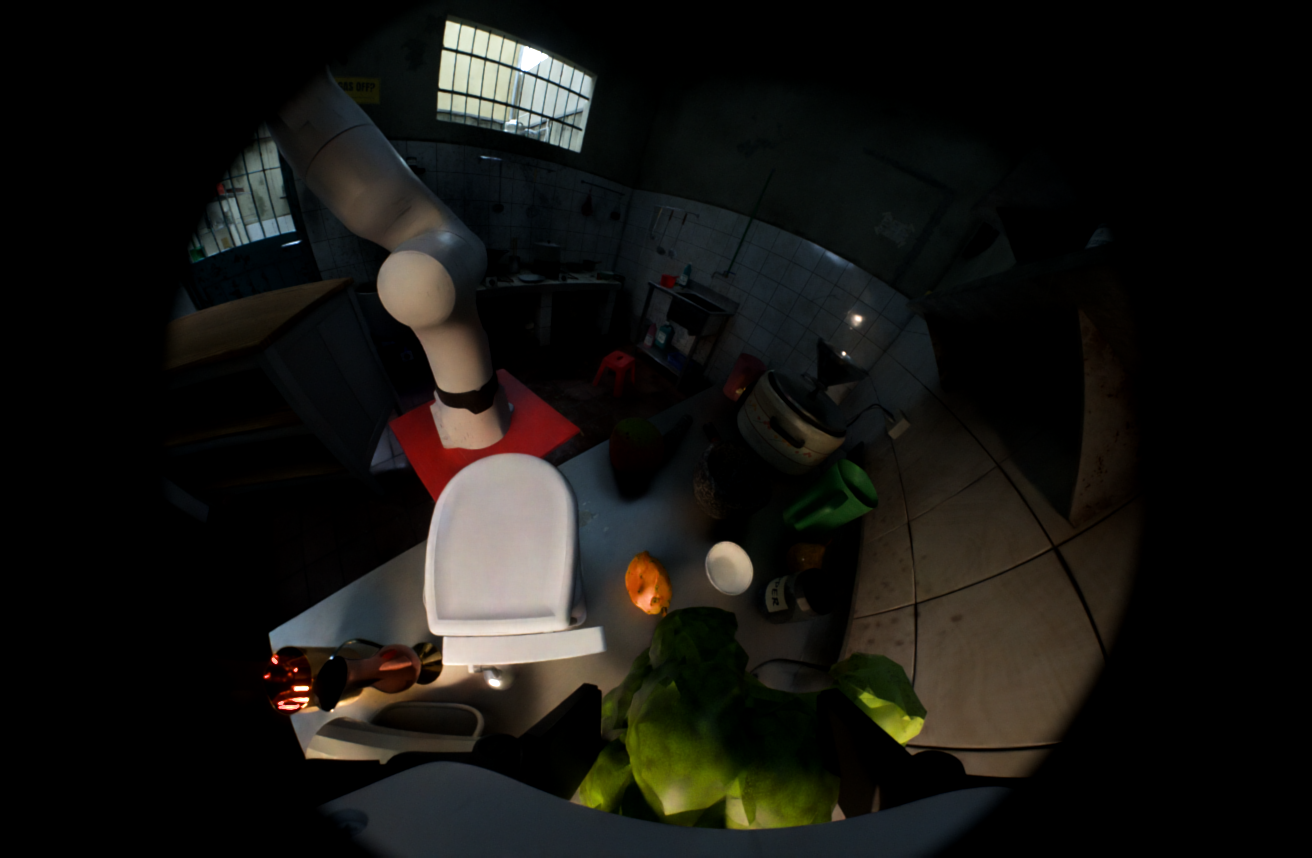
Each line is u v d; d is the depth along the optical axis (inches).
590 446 59.25
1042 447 5.52
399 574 9.17
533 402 22.47
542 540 5.48
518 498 5.98
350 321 24.14
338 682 2.83
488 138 36.05
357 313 25.42
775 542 18.71
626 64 35.38
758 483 18.64
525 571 4.86
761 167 49.00
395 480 36.40
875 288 47.38
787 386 21.49
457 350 11.49
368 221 5.22
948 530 9.80
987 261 16.92
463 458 16.23
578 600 5.07
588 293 95.36
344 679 3.09
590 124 48.32
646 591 11.76
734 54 27.78
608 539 15.22
